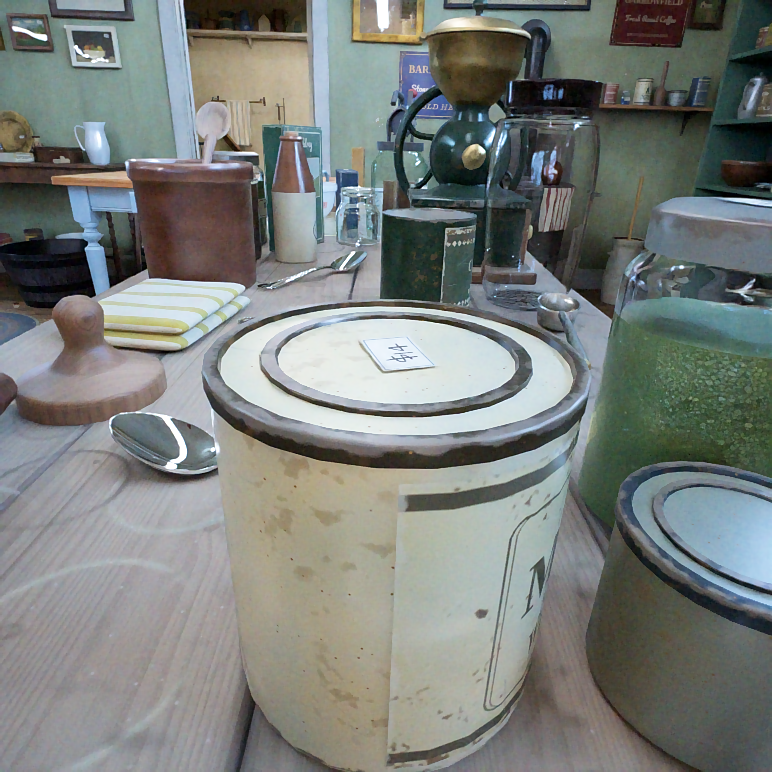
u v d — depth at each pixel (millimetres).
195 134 3606
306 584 135
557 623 220
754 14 2656
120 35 3306
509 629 150
